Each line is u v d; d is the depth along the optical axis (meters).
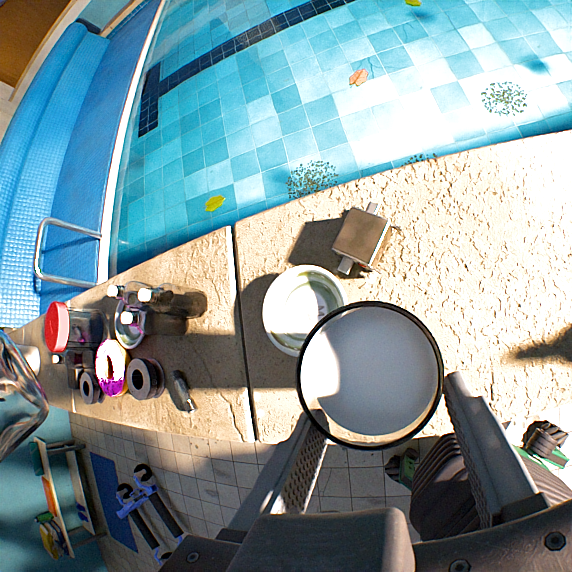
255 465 1.225
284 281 0.315
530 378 0.197
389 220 0.260
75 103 1.241
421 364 0.141
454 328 0.242
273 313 0.319
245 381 0.345
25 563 1.164
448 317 0.247
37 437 1.830
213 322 0.376
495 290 0.227
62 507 1.756
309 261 0.324
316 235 0.324
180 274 0.418
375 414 0.148
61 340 0.404
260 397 0.328
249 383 0.344
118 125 0.876
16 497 1.415
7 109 1.808
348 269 0.285
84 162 0.965
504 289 0.222
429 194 0.269
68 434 2.131
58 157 1.149
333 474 1.054
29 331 0.794
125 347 0.429
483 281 0.234
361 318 0.160
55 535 1.401
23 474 1.568
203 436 0.361
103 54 1.410
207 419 0.360
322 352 0.168
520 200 0.220
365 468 1.000
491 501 0.051
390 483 0.940
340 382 0.160
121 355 0.429
